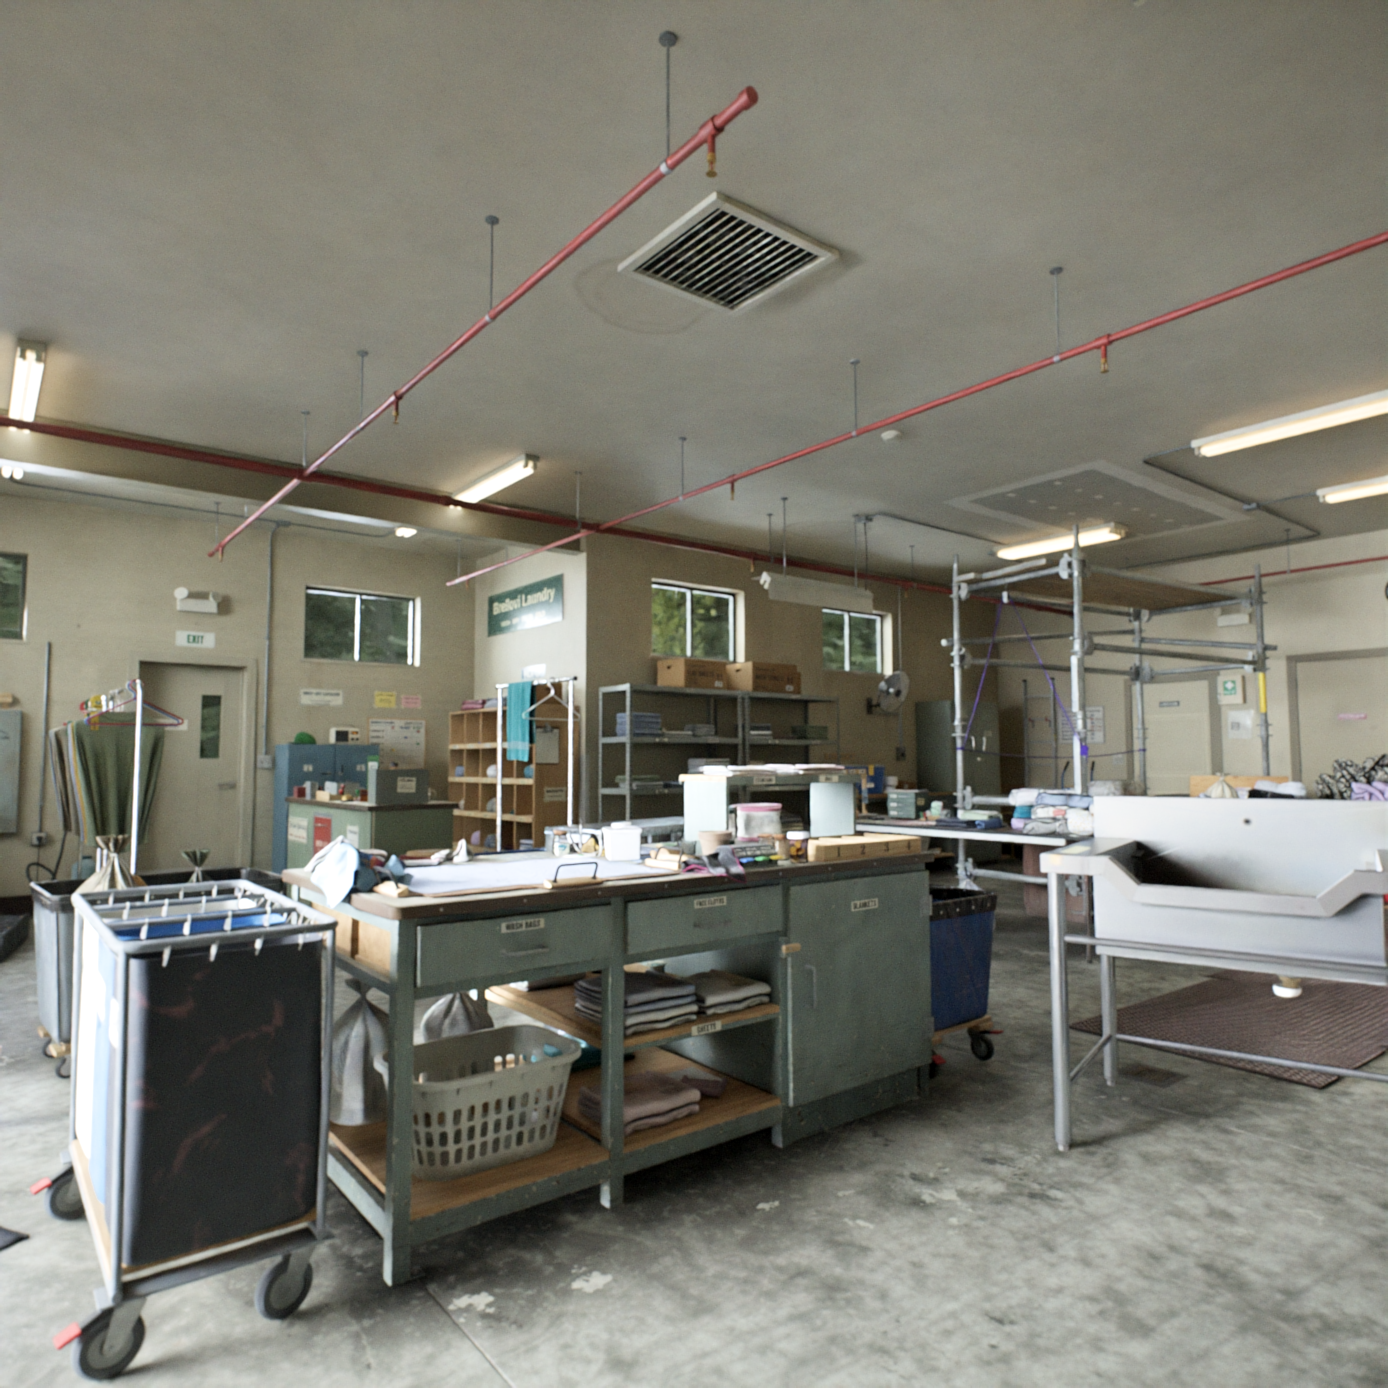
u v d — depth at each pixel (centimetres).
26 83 287.8
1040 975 514.1
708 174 251.4
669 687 786.0
